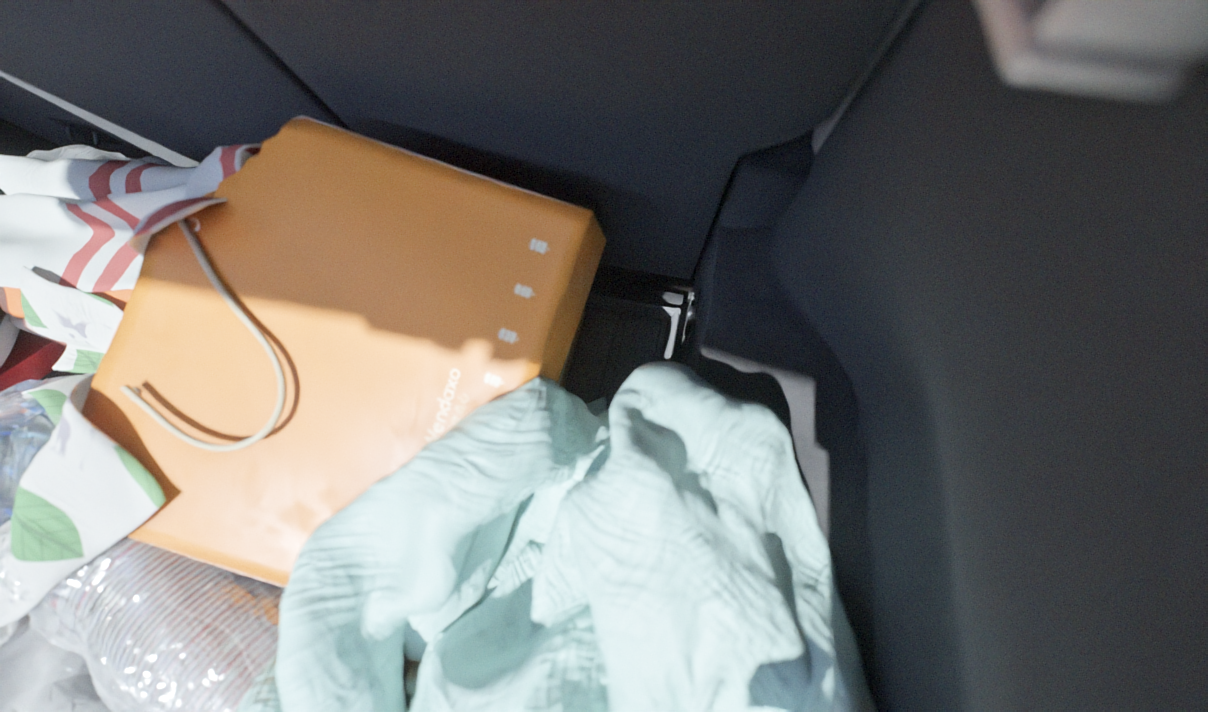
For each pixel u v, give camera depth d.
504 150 0.382
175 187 0.426
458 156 0.410
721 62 0.243
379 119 0.376
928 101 0.180
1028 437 0.106
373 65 0.309
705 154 0.326
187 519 0.334
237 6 0.281
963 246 0.144
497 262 0.321
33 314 0.443
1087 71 0.084
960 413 0.136
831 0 0.197
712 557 0.231
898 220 0.195
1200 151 0.082
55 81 0.437
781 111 0.269
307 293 0.335
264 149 0.329
